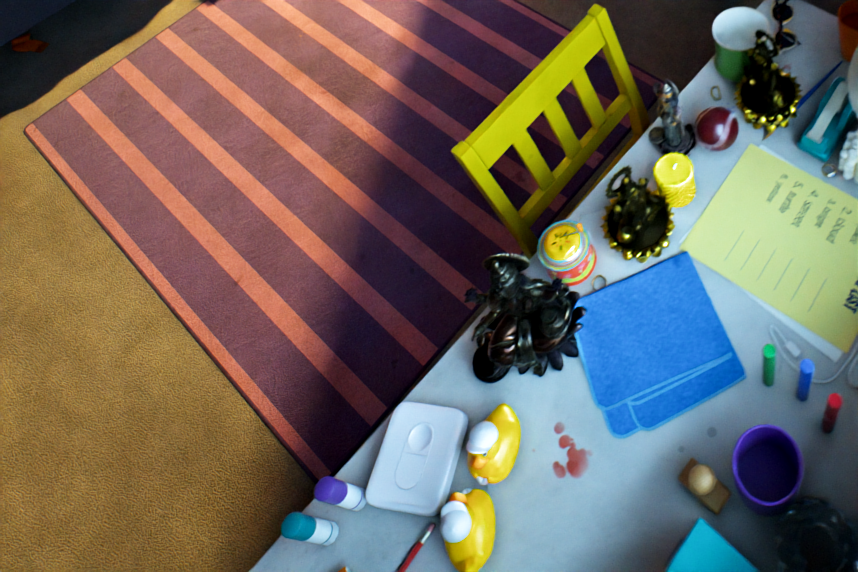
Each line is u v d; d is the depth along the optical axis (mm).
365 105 2266
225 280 1924
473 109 2215
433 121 2200
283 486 1591
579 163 1441
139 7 2677
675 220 1126
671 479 899
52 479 1646
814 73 1284
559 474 914
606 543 863
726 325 1014
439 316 1803
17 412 1753
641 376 977
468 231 1948
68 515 1595
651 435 933
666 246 1095
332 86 2331
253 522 1551
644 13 2410
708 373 973
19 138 2319
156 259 1984
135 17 2643
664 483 897
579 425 949
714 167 1180
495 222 1958
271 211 2048
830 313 1009
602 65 2279
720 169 1177
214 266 1954
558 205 1973
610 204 1155
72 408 1746
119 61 2499
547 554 861
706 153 1199
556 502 895
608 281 1072
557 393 978
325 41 2466
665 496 888
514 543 872
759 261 1068
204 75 2417
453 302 1823
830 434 915
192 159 2195
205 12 2620
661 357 991
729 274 1059
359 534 893
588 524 877
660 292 1050
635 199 1015
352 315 1827
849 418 924
